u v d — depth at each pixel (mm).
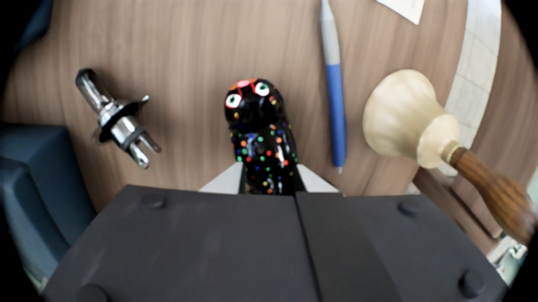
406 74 147
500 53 130
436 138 119
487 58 906
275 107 92
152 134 155
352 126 173
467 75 964
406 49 143
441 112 120
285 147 120
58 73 113
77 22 99
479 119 1154
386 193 221
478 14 748
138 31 115
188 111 150
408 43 140
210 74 139
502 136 144
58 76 114
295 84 150
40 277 131
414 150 133
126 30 113
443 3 121
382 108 153
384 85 151
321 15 121
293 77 147
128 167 166
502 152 144
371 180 207
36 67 102
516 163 123
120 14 106
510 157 132
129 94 136
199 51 130
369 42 139
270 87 108
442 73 155
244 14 122
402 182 217
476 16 757
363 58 145
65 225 126
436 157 124
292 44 135
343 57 143
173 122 152
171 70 133
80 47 109
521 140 116
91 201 177
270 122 114
